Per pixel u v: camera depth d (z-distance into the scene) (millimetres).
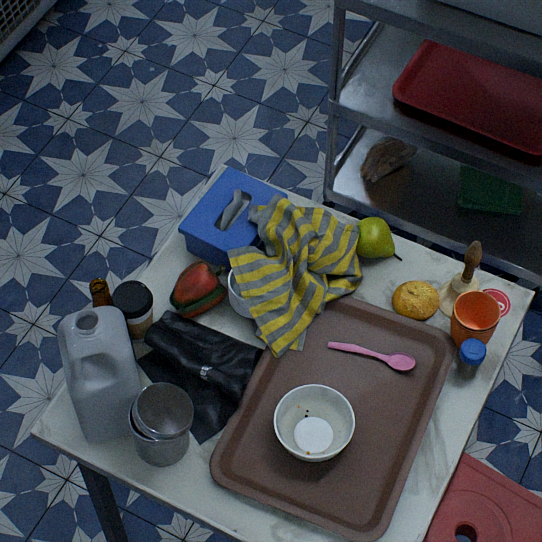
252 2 3240
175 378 1672
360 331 1721
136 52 3120
